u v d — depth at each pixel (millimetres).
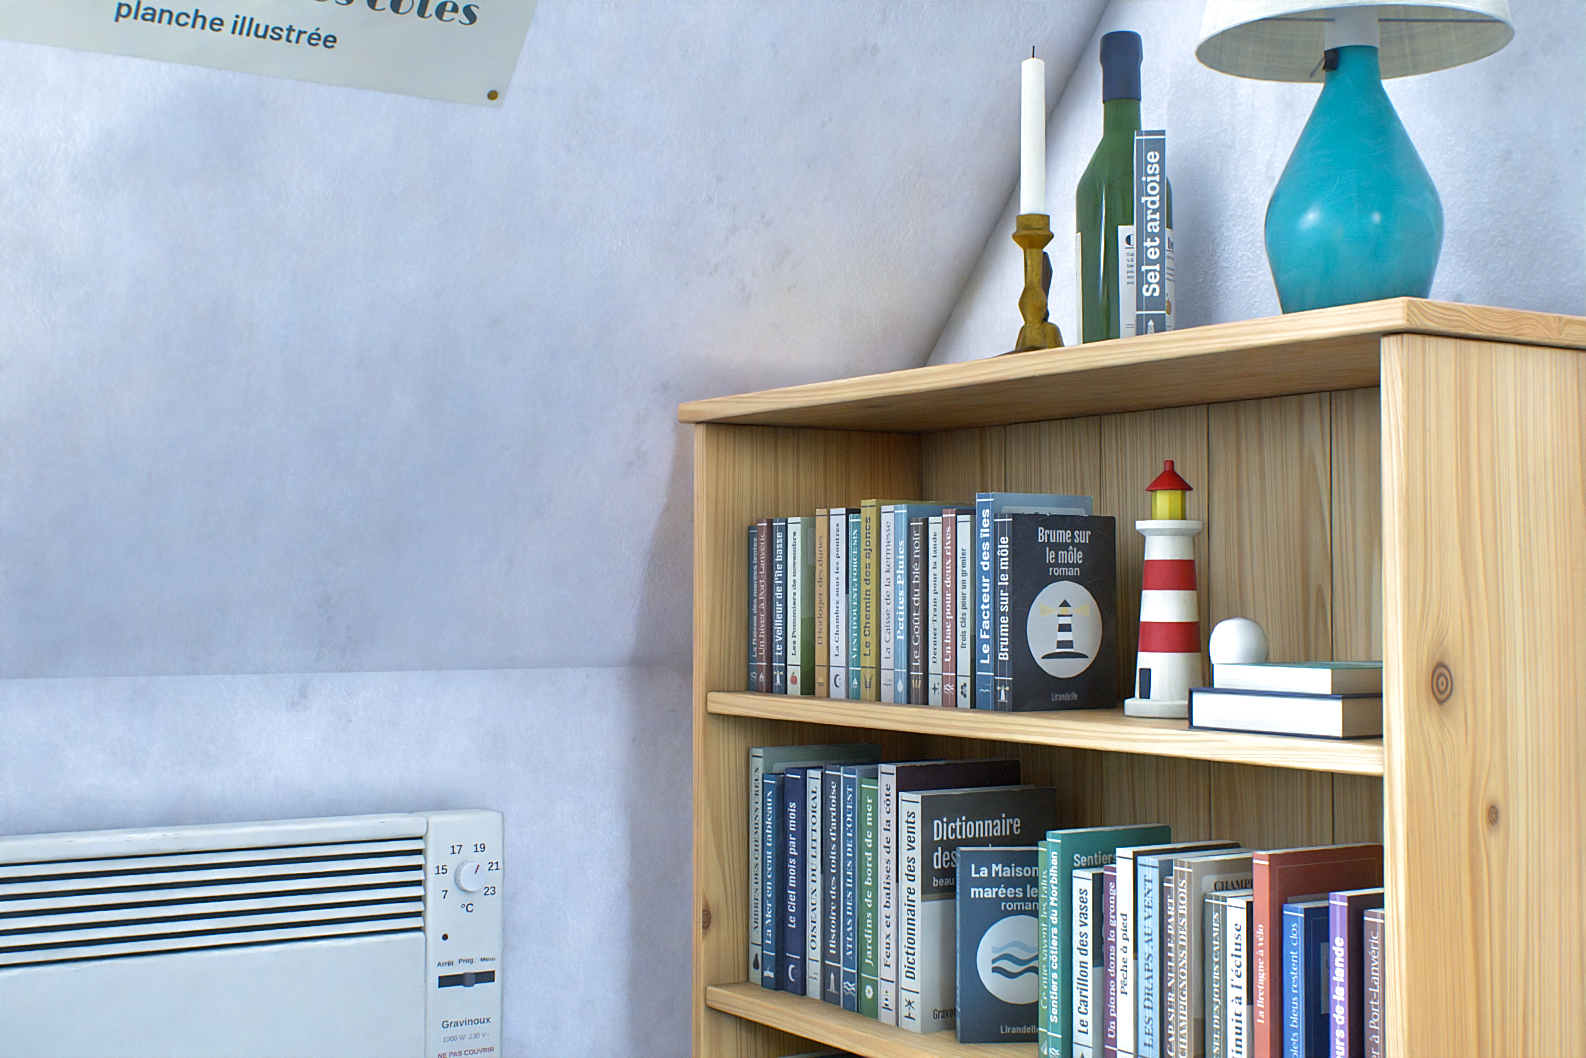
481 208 1858
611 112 1846
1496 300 1617
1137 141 1616
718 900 2050
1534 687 1393
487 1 1721
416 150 1790
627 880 2349
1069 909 1664
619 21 1787
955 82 1983
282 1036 2052
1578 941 1411
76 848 1951
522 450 2071
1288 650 1758
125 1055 1971
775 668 2019
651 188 1920
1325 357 1483
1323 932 1474
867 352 2177
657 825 2371
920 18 1916
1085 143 2019
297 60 1687
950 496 2149
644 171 1904
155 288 1776
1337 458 1718
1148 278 1611
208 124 1694
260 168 1740
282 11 1653
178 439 1891
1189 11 1904
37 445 1834
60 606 1964
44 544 1909
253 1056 2036
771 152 1949
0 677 1992
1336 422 1720
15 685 2001
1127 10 1973
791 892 2003
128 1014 1973
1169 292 1837
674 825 2383
